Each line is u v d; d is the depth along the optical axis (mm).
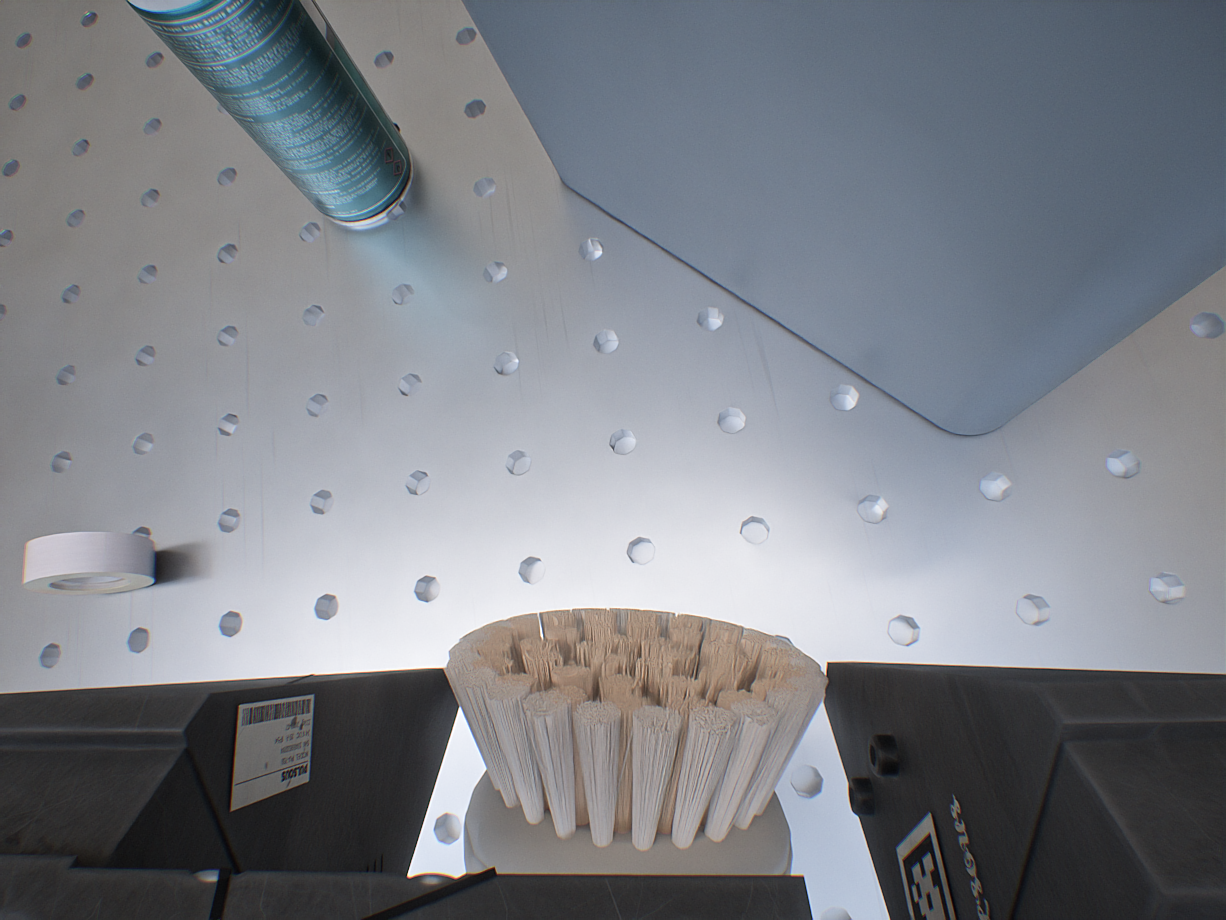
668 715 126
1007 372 245
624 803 136
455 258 404
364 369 397
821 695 143
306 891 52
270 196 439
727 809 135
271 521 384
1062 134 144
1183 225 145
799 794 310
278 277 423
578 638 174
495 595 353
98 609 390
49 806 65
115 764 69
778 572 332
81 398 427
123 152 470
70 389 430
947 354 263
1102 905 59
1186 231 147
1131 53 120
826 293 289
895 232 217
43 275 456
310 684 95
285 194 437
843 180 212
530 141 414
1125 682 67
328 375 400
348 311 408
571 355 377
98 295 444
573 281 387
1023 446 326
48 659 393
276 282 422
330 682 101
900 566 323
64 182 473
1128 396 323
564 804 134
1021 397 266
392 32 454
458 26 445
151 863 65
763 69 192
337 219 416
